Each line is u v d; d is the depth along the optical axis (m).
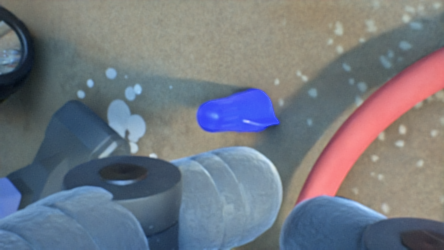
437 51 0.173
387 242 0.099
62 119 0.301
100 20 0.307
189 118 0.271
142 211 0.084
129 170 0.094
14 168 0.387
